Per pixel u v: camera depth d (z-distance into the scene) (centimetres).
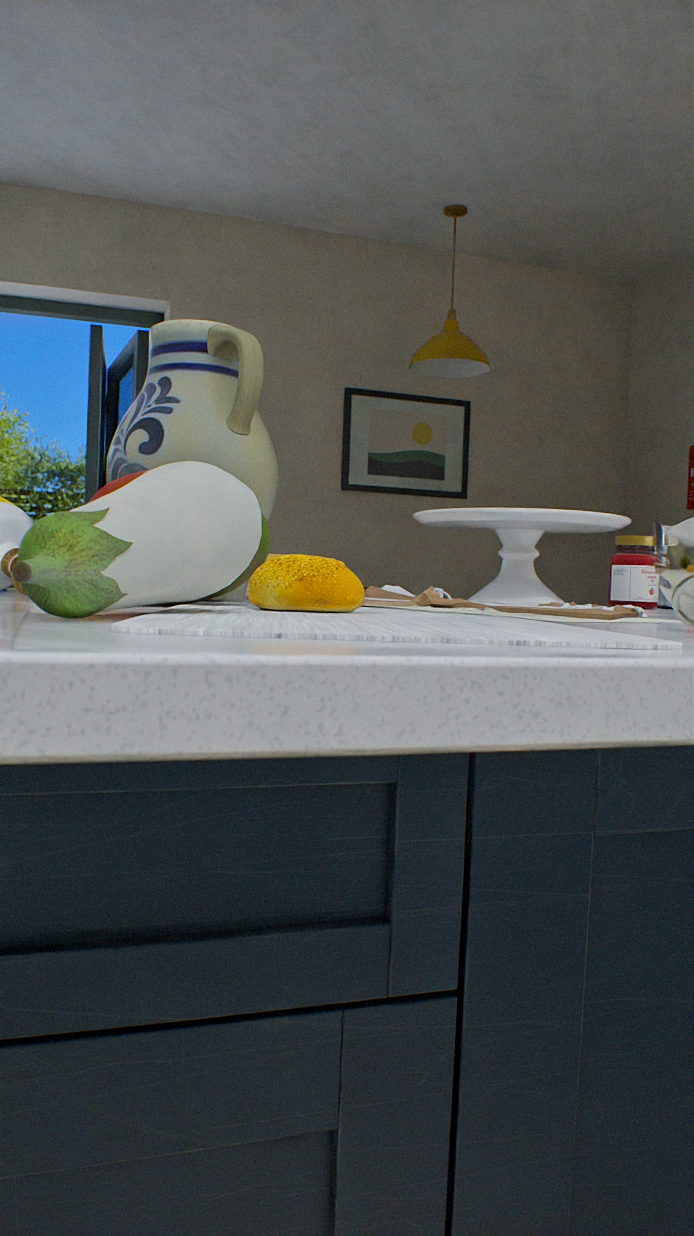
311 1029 41.8
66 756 24.2
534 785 44.9
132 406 76.0
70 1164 38.6
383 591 99.2
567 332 440.2
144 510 44.3
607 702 29.5
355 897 43.0
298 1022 41.6
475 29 246.7
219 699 25.4
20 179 353.3
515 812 44.6
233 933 40.9
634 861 48.0
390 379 412.5
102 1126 39.0
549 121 295.5
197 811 40.4
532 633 40.3
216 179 349.6
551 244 403.8
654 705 30.1
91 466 398.4
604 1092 48.3
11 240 358.3
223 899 41.0
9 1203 38.6
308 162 332.7
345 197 362.6
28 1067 37.9
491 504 432.1
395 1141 43.5
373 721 26.9
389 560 417.1
